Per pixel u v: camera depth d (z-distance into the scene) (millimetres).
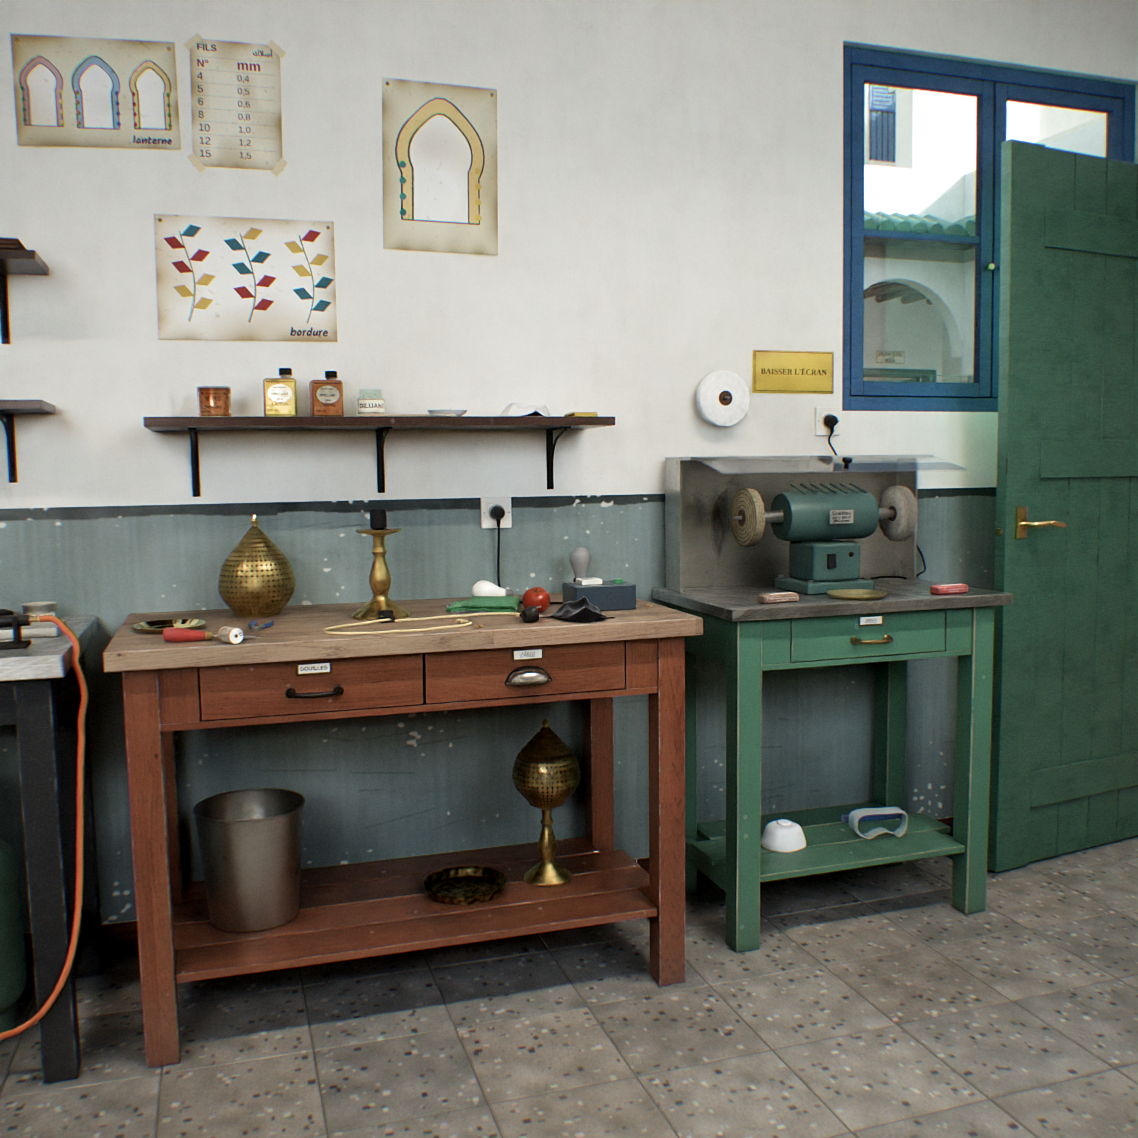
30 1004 2434
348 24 2656
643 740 3057
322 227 2678
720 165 2981
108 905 2660
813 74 3043
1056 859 3255
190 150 2572
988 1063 2144
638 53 2884
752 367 3061
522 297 2846
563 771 2590
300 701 2203
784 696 3180
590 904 2513
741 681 2605
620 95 2879
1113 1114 1959
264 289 2649
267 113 2616
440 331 2789
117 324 2557
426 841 2892
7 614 2440
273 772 2755
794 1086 2082
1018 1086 2060
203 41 2559
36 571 2549
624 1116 1994
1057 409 3113
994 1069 2122
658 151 2924
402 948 2313
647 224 2932
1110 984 2459
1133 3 3355
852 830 2995
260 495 2689
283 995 2476
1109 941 2683
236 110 2595
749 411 3070
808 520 2812
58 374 2528
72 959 2095
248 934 2366
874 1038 2252
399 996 2468
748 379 3061
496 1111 2015
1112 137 3409
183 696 2133
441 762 2886
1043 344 3069
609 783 2932
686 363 3000
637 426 2973
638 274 2937
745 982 2514
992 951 2646
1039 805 3192
